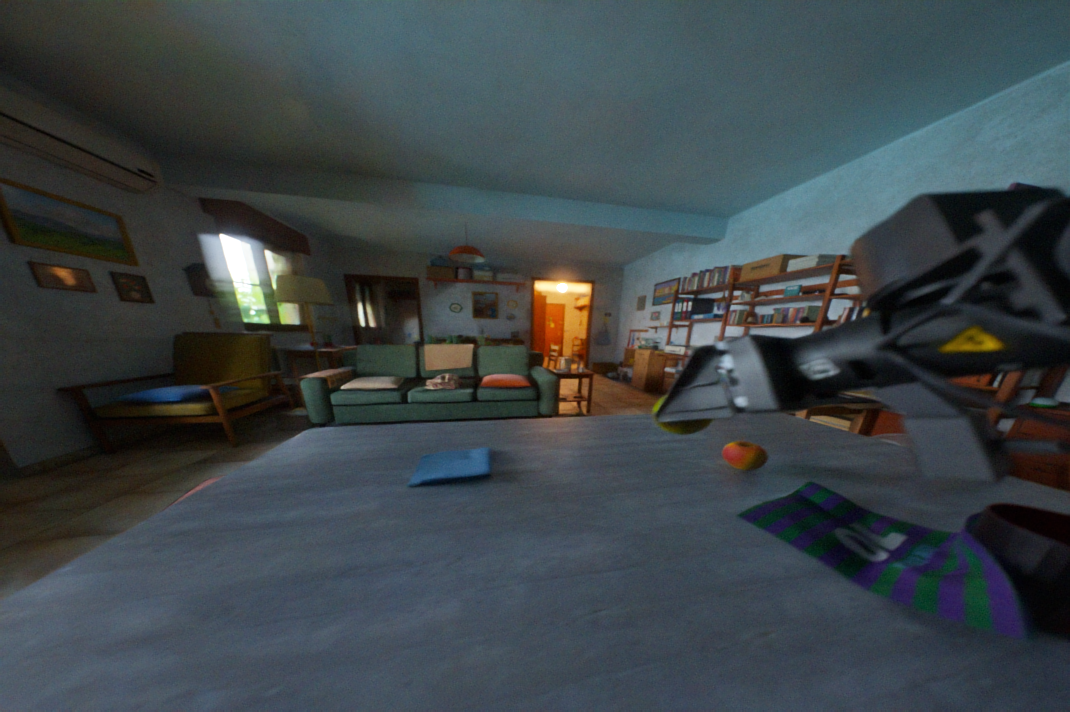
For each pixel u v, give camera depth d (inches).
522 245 170.93
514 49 51.87
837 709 6.69
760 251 110.76
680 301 138.05
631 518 13.43
